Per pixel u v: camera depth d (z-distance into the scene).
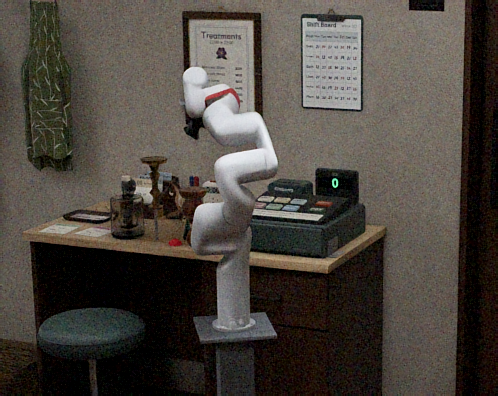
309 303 3.829
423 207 4.163
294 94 4.250
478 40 4.031
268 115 4.307
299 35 4.191
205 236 3.434
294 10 4.177
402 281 4.257
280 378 3.933
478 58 4.051
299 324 3.860
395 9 4.039
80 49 4.541
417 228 4.189
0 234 4.883
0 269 4.924
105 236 4.114
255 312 3.912
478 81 4.077
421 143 4.112
